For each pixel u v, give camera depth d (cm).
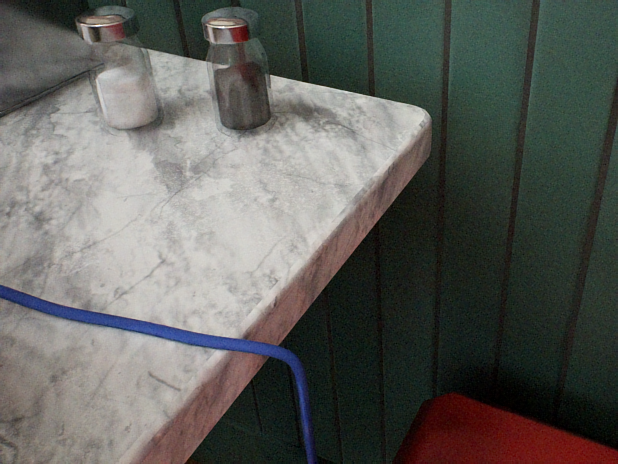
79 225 34.2
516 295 58.1
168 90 47.8
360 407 77.4
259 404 86.9
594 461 54.3
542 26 44.6
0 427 24.0
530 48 46.0
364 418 78.2
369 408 76.7
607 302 54.4
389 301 65.6
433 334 65.5
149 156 40.0
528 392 63.9
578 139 47.8
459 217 56.3
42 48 45.7
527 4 44.3
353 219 36.1
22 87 45.0
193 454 101.9
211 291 30.1
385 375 72.1
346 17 50.8
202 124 43.5
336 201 36.3
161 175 38.3
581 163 48.7
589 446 55.4
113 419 24.3
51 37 46.2
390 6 48.6
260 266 31.6
